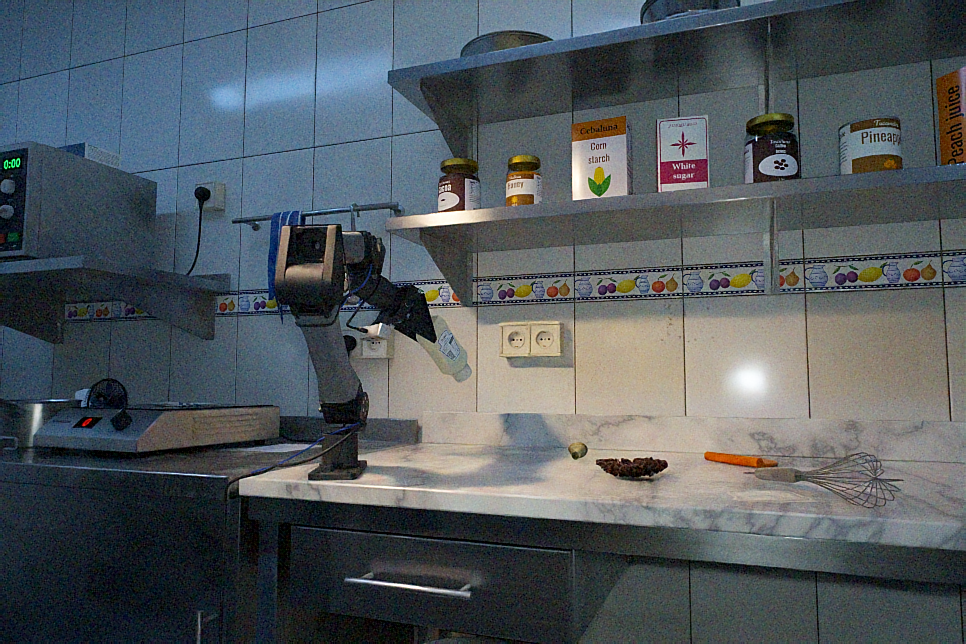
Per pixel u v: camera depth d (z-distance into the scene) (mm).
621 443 1567
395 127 1890
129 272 1715
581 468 1236
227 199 2084
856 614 1401
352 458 1155
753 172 1344
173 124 2189
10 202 1716
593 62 1442
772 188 1232
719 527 847
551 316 1686
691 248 1578
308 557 1079
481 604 971
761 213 1351
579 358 1652
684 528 863
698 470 1212
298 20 2042
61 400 1726
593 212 1349
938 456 1344
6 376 2376
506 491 974
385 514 1028
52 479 1267
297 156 2003
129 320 2192
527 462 1326
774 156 1320
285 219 1899
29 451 1512
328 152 1965
